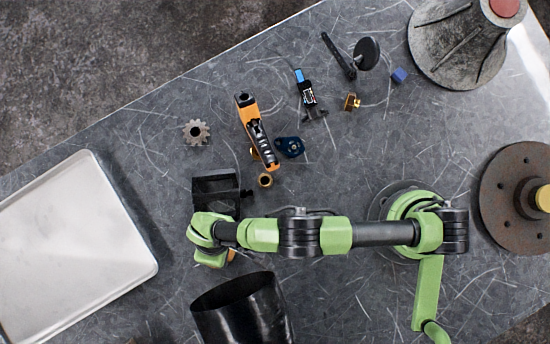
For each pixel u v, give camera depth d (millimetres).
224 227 844
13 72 2004
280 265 1126
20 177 1129
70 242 1122
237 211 1108
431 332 898
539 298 1127
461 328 1122
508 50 1153
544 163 1117
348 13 1153
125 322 1116
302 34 1150
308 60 1147
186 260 1124
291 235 746
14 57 2007
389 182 1134
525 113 1147
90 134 1135
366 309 1123
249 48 1147
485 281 1128
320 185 1135
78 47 2011
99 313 1116
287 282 1124
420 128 1143
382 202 1078
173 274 1122
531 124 1146
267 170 1067
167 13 2021
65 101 2001
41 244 1121
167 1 2023
